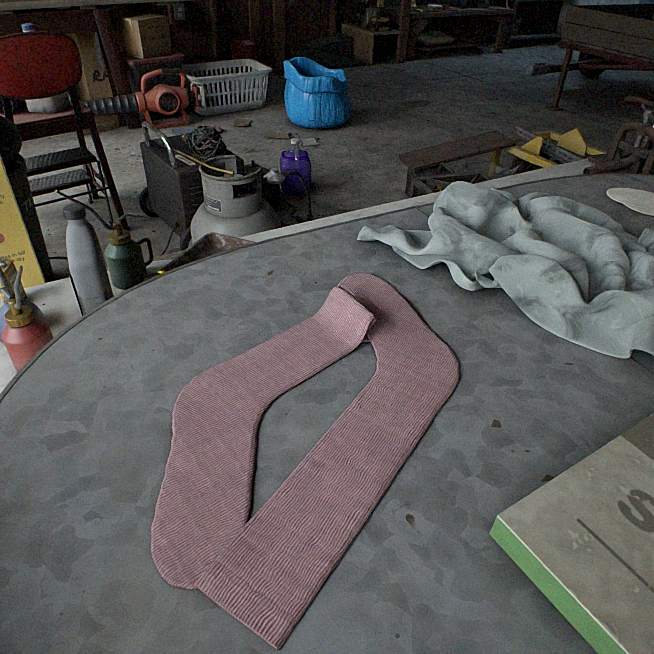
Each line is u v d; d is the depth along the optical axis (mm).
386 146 3188
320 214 2439
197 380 478
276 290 600
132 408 453
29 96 1803
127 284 1124
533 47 5988
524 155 2498
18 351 874
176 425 434
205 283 607
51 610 319
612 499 358
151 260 1193
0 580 332
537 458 422
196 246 1241
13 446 416
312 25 5115
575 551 328
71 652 301
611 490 364
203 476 397
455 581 341
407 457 418
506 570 348
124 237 1080
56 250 2125
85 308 987
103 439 425
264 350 513
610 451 392
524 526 341
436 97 4111
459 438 437
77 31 3015
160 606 324
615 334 544
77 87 3574
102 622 315
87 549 351
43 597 325
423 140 3295
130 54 3244
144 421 442
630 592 308
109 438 426
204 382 476
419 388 478
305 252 669
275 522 368
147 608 322
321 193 2622
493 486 400
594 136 3481
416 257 662
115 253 1085
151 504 380
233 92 3558
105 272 1000
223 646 307
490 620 322
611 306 550
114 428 435
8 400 455
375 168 2903
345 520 371
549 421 454
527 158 2486
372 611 325
